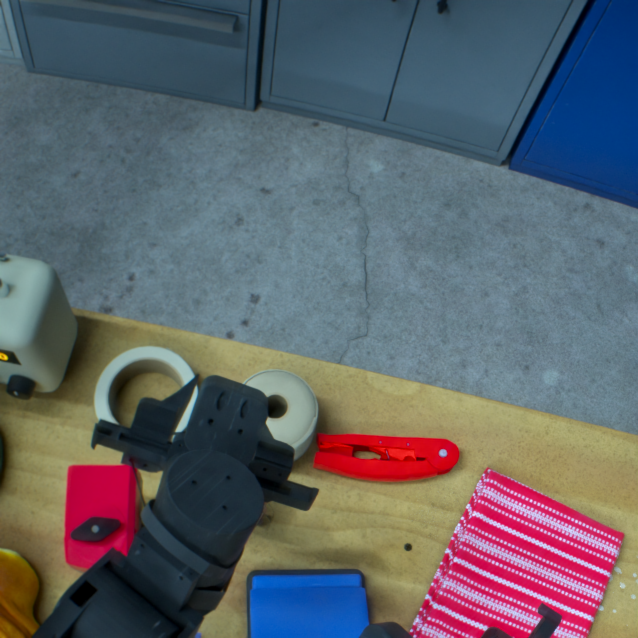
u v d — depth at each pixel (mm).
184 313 1681
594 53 1582
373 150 1902
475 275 1915
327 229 1824
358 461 842
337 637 756
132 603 469
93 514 666
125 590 473
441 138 1900
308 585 786
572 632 884
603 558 912
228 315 1712
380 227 1865
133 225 1680
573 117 1783
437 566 868
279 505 829
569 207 2037
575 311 1977
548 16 1496
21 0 1384
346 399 874
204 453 495
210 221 1739
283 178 1815
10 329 632
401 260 1865
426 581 862
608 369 1971
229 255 1738
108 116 1706
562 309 1967
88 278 1625
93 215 1653
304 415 786
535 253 1977
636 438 973
